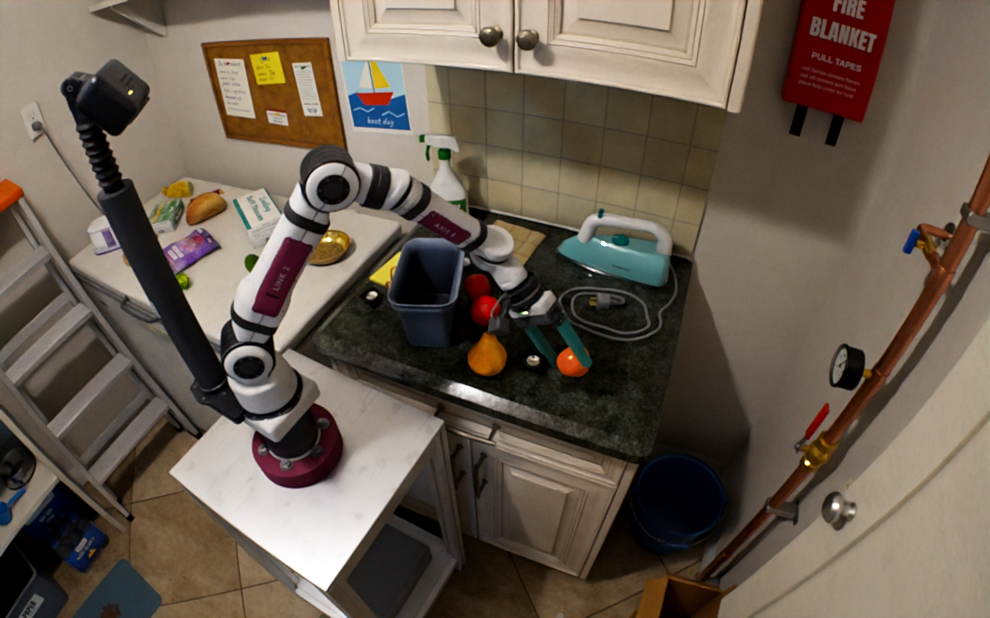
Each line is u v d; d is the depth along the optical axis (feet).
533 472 3.562
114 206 1.737
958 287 1.738
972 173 1.691
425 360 3.298
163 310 2.128
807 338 3.970
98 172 1.654
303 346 3.948
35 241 4.170
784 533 3.092
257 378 2.345
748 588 2.053
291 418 2.540
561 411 2.973
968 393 0.915
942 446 0.972
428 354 3.336
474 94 3.891
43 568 4.413
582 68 2.364
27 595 3.706
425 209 2.183
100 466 4.963
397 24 2.599
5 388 4.322
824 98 2.681
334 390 3.369
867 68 2.420
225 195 5.491
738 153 3.319
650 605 3.478
